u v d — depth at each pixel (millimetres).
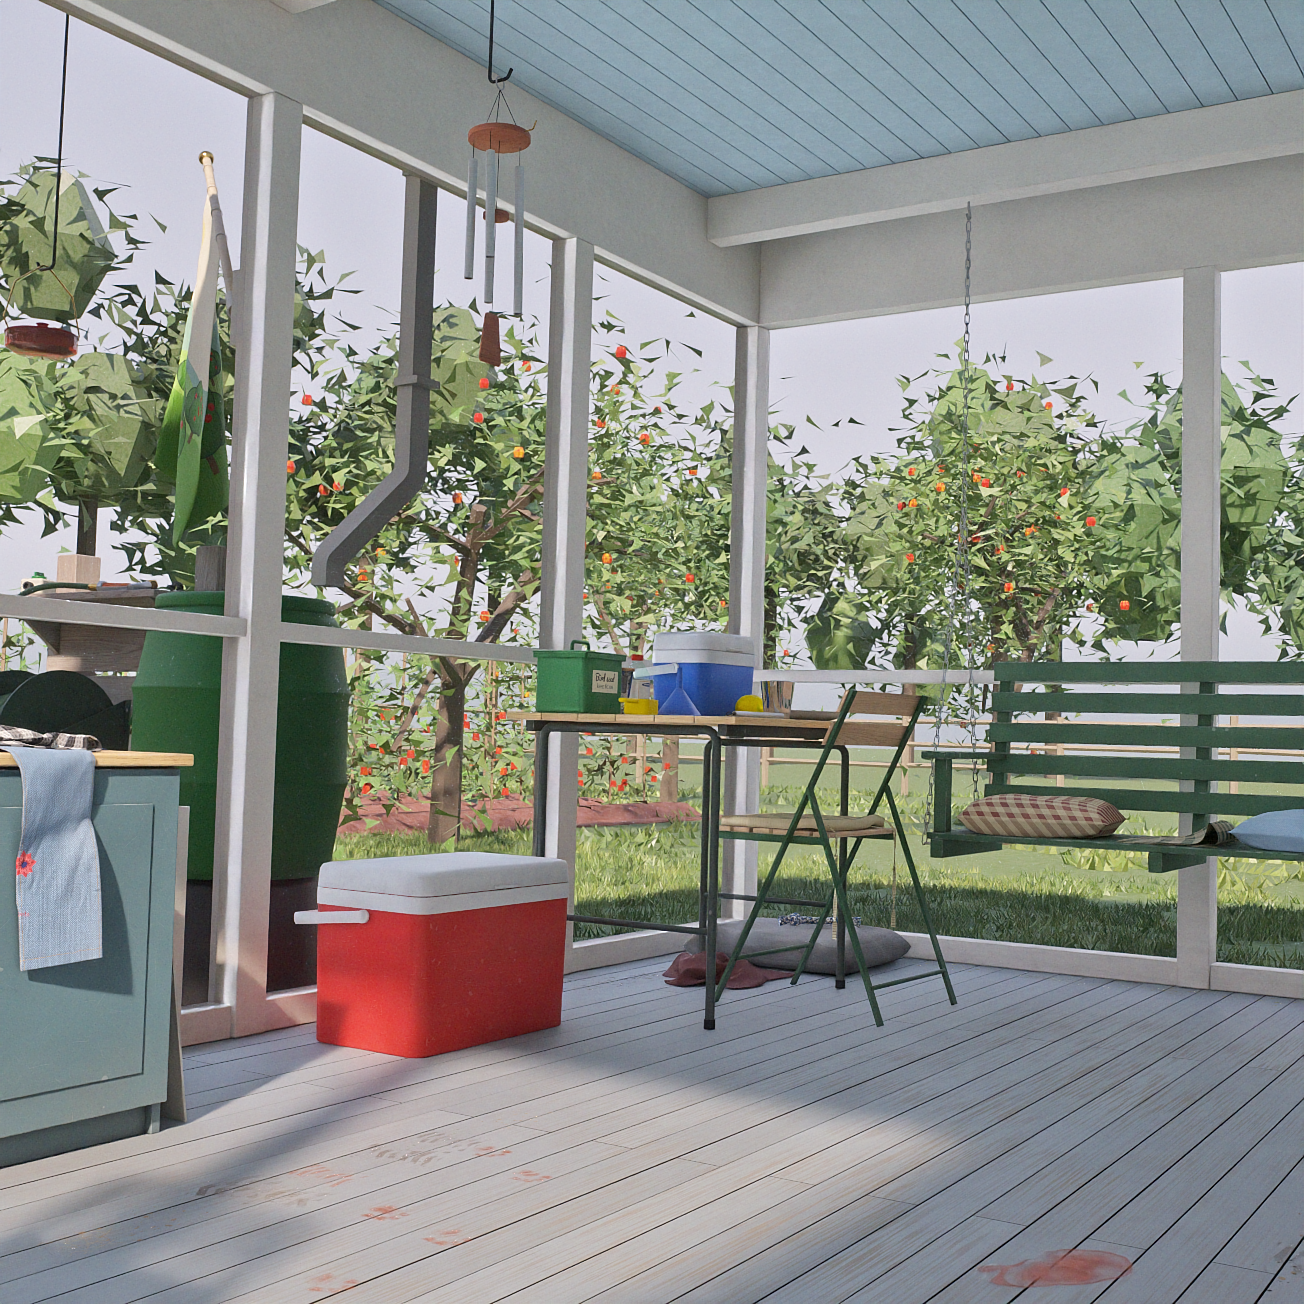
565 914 3601
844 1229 2152
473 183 3064
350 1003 3278
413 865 3350
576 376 4406
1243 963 6090
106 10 3071
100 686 4498
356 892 3281
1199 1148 2637
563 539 4371
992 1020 3813
